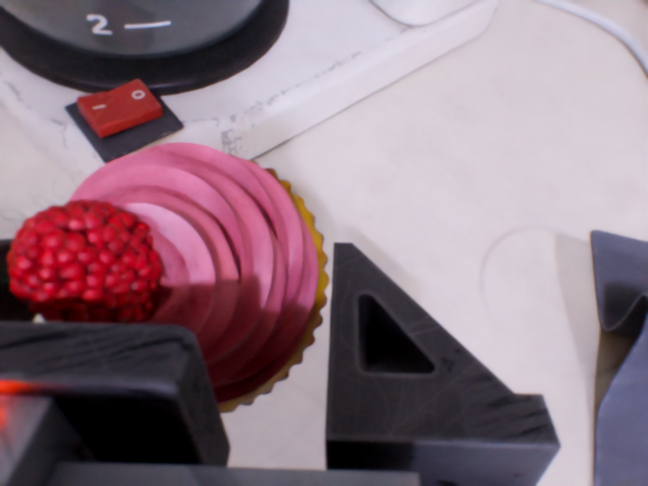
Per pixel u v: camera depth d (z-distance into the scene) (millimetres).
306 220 108
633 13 324
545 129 258
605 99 276
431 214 221
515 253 217
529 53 289
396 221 217
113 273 62
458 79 270
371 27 230
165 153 92
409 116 251
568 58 291
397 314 81
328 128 240
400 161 235
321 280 108
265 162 225
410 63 247
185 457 50
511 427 64
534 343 196
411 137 244
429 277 205
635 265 219
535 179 240
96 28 167
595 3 324
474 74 273
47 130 180
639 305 184
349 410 66
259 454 163
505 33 296
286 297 95
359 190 223
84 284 60
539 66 284
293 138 234
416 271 206
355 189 223
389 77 243
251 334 87
